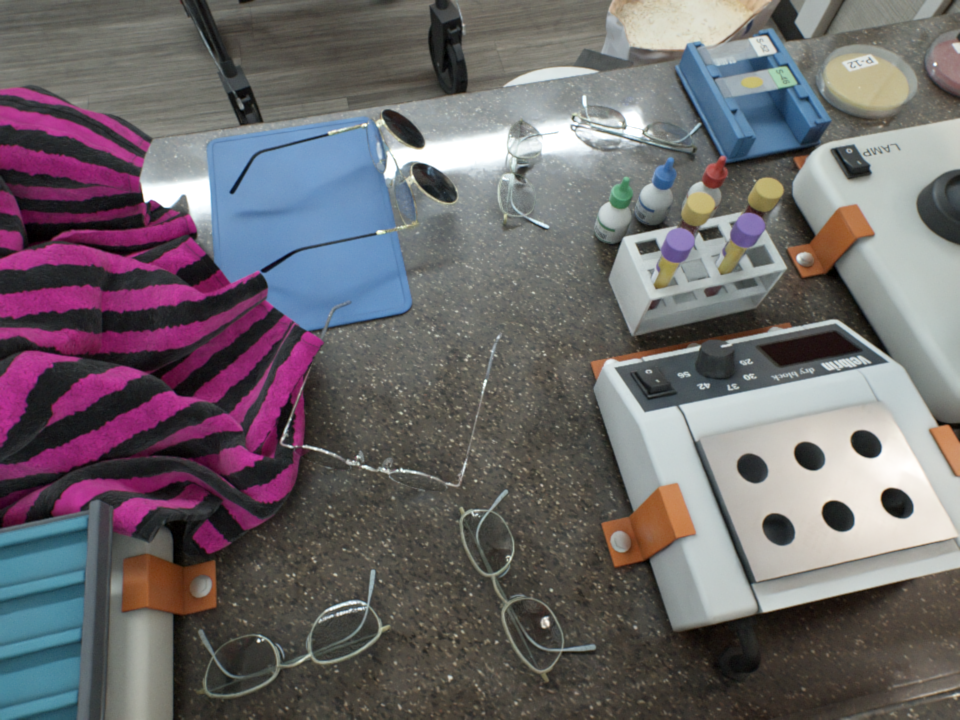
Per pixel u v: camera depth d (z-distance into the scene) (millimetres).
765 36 675
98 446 439
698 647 448
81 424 433
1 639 357
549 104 675
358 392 529
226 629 450
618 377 471
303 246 590
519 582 465
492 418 520
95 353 503
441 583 464
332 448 508
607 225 575
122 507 404
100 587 363
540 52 2015
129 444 450
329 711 428
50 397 415
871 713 381
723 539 395
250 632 449
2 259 461
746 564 388
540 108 672
